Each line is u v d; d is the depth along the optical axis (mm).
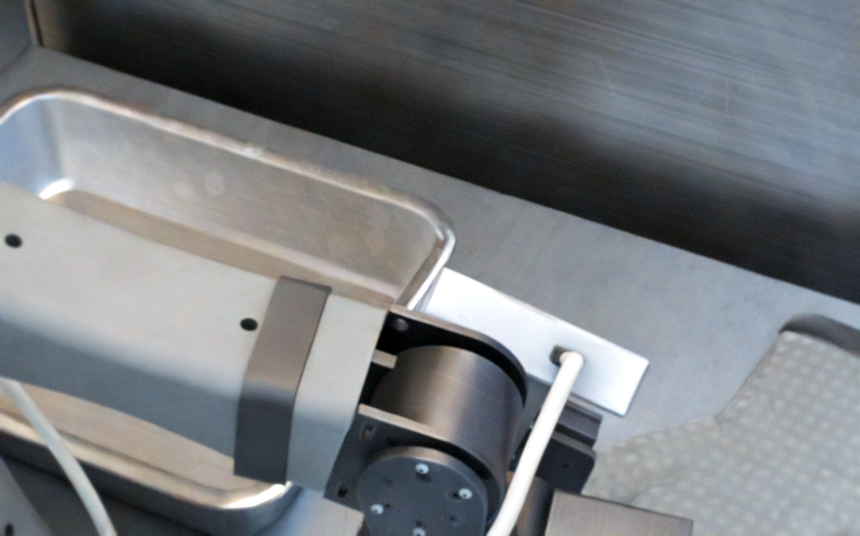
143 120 1382
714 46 1311
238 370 776
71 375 786
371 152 1452
